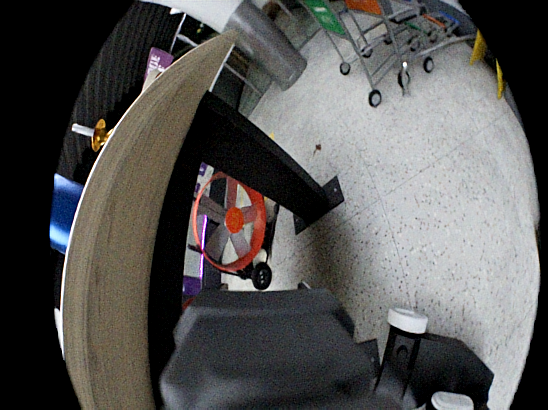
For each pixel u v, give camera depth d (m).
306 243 1.104
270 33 1.071
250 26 0.922
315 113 1.252
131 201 0.071
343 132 0.995
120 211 0.052
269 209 1.515
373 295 0.718
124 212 0.059
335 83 1.119
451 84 0.340
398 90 0.673
